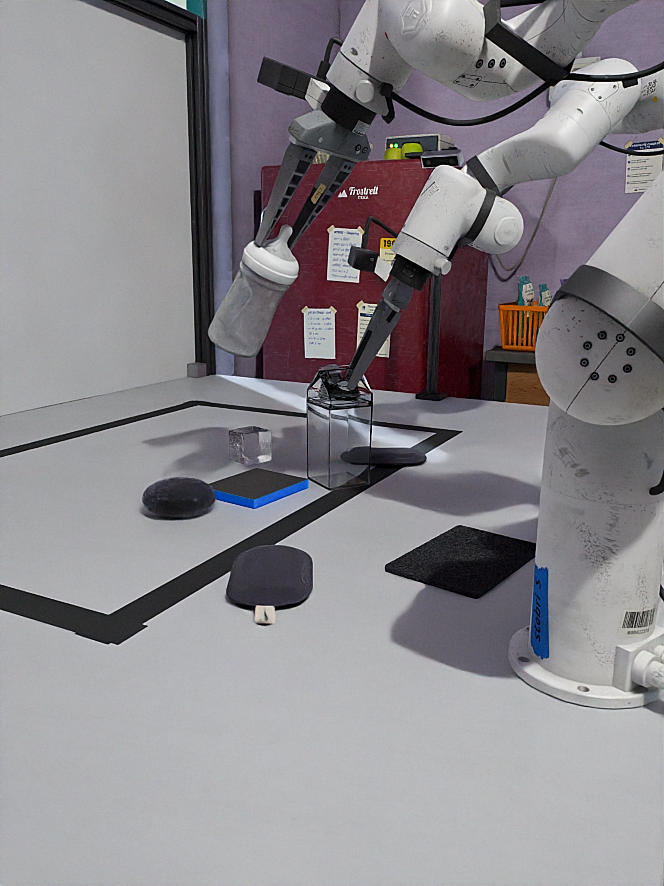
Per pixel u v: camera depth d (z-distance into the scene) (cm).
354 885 40.6
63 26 158.0
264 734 53.4
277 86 80.3
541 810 46.3
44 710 55.8
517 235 105.9
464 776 49.3
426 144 239.5
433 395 178.4
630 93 106.0
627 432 55.1
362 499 105.3
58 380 168.2
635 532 55.1
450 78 72.7
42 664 62.1
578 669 58.3
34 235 157.8
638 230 44.3
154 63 182.9
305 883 40.7
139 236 185.5
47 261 161.6
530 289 221.5
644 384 45.7
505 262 266.2
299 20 252.4
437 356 179.0
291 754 51.3
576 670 58.4
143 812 45.8
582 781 49.0
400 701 57.5
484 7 70.0
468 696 58.3
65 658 63.0
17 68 149.4
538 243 259.8
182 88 192.9
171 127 191.0
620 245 45.0
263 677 60.6
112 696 57.7
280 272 89.1
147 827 44.6
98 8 165.6
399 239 104.0
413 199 208.4
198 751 51.4
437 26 67.2
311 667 62.1
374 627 69.0
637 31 233.2
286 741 52.6
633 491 54.3
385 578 79.5
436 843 43.6
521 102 73.0
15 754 50.9
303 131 78.9
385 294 108.4
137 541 88.8
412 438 141.0
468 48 69.8
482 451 132.2
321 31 265.4
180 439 138.0
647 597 57.1
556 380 47.8
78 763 50.1
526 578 79.9
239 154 232.3
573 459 55.8
